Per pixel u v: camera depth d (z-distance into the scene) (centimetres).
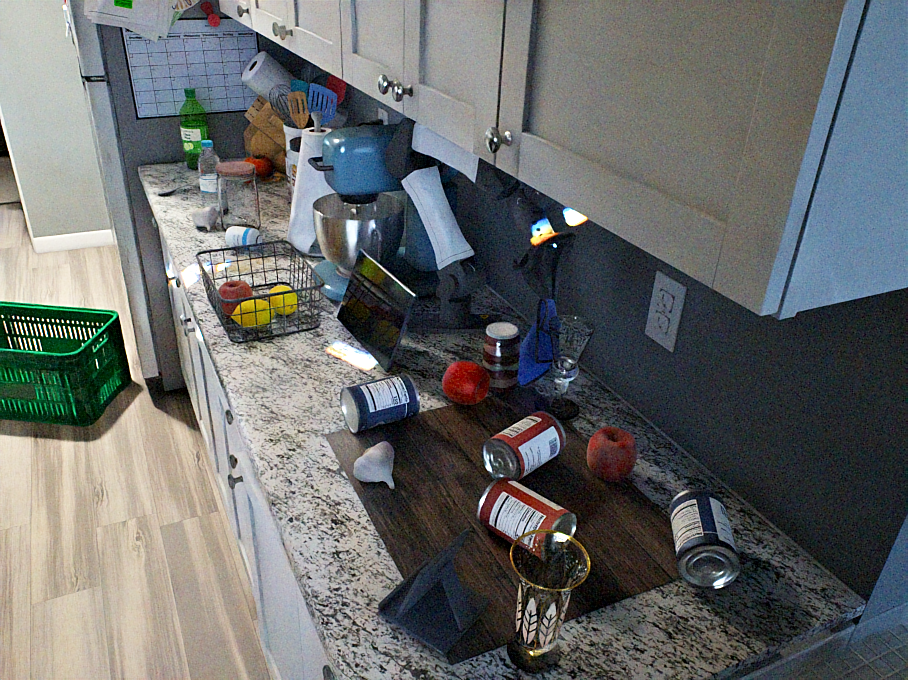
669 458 120.6
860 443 92.4
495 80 91.9
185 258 182.8
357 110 234.9
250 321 149.0
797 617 93.3
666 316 119.9
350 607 92.0
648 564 99.9
